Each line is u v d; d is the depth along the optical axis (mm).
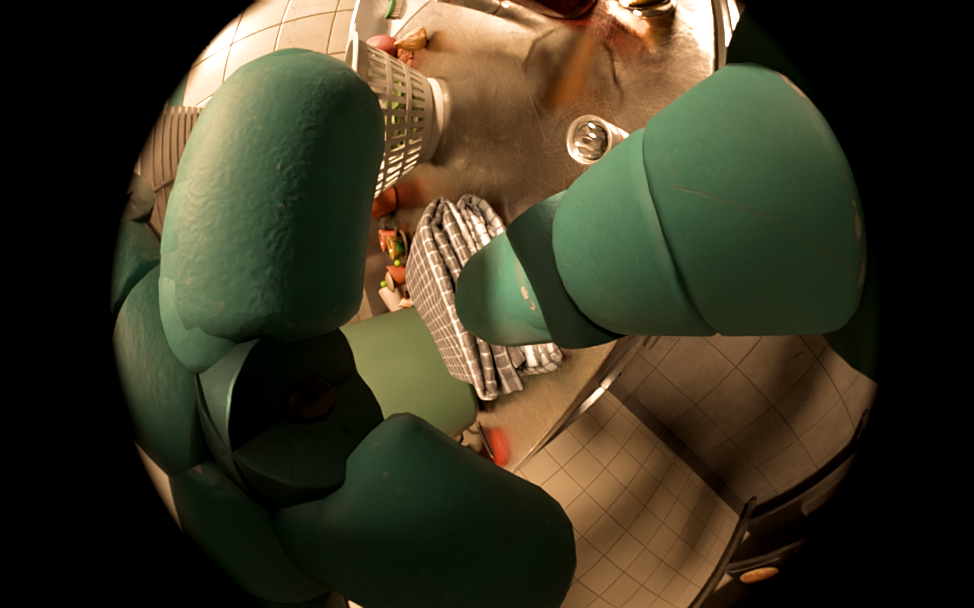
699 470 757
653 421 1019
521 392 284
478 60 146
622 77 78
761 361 531
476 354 177
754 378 561
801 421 309
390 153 199
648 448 907
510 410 329
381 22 233
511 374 182
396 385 308
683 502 646
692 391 841
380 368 308
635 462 855
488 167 197
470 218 195
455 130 216
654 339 348
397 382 310
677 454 854
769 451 443
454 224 183
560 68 101
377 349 324
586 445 935
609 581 412
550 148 140
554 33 86
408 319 386
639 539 551
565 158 134
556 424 248
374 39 203
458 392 356
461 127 206
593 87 95
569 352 194
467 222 191
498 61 132
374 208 427
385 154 193
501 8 94
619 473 819
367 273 693
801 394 337
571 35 80
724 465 672
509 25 103
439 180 279
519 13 89
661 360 964
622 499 719
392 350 331
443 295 175
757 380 548
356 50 95
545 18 81
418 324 379
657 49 52
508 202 194
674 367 908
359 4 151
